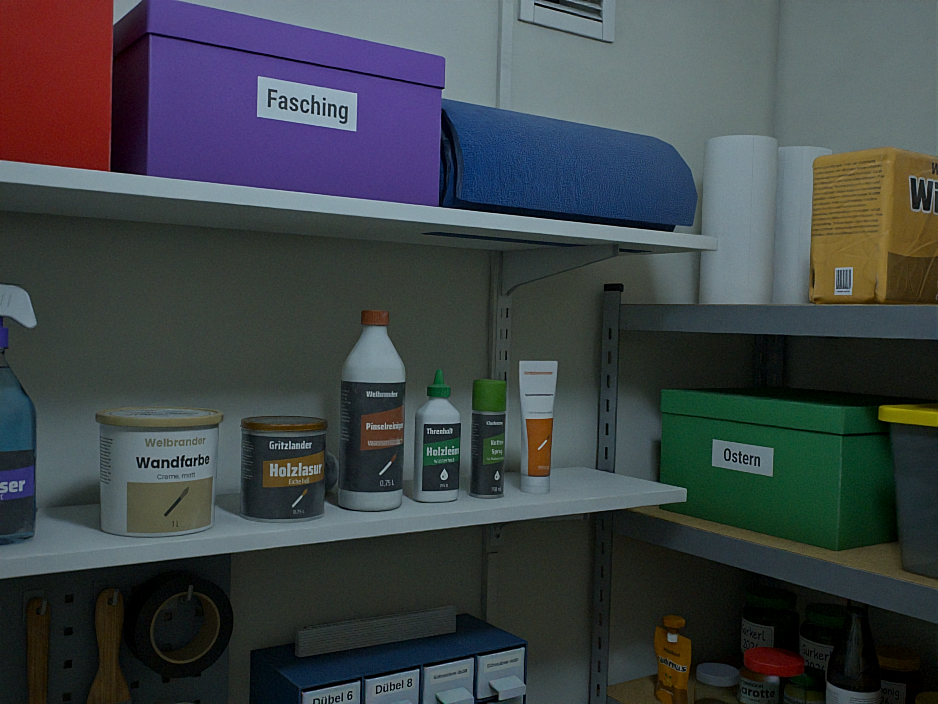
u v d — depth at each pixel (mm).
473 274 1455
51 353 1127
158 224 1190
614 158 1248
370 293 1358
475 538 1476
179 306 1209
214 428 1028
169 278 1200
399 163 1069
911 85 1600
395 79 1062
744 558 1337
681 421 1510
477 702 1303
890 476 1345
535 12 1489
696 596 1755
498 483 1263
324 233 1251
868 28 1665
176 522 992
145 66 922
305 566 1319
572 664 1595
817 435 1310
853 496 1299
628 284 1632
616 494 1318
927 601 1122
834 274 1283
